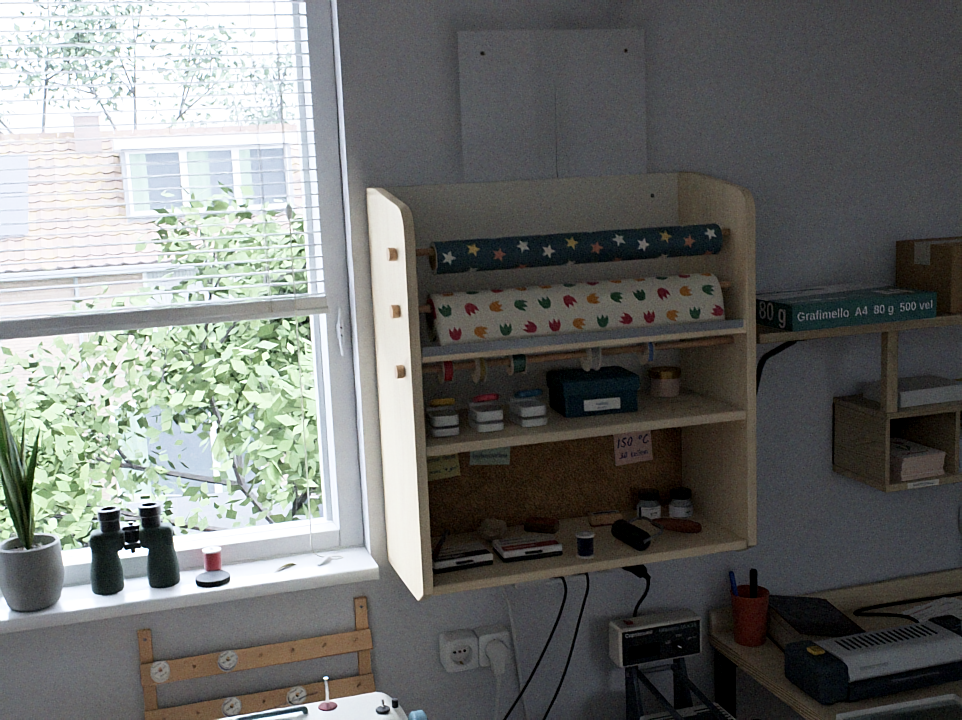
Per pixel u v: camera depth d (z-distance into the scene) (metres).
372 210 2.017
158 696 2.082
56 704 2.032
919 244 2.293
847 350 2.390
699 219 2.145
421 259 2.090
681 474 2.305
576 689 2.323
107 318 1.985
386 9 2.022
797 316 2.086
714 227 2.020
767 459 2.373
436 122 2.076
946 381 2.347
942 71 2.359
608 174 2.184
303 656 2.109
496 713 2.239
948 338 2.457
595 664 2.327
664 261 2.228
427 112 2.069
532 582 2.217
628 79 2.168
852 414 2.334
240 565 2.123
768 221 2.295
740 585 2.339
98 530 2.013
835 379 2.392
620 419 2.017
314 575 2.057
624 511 2.278
